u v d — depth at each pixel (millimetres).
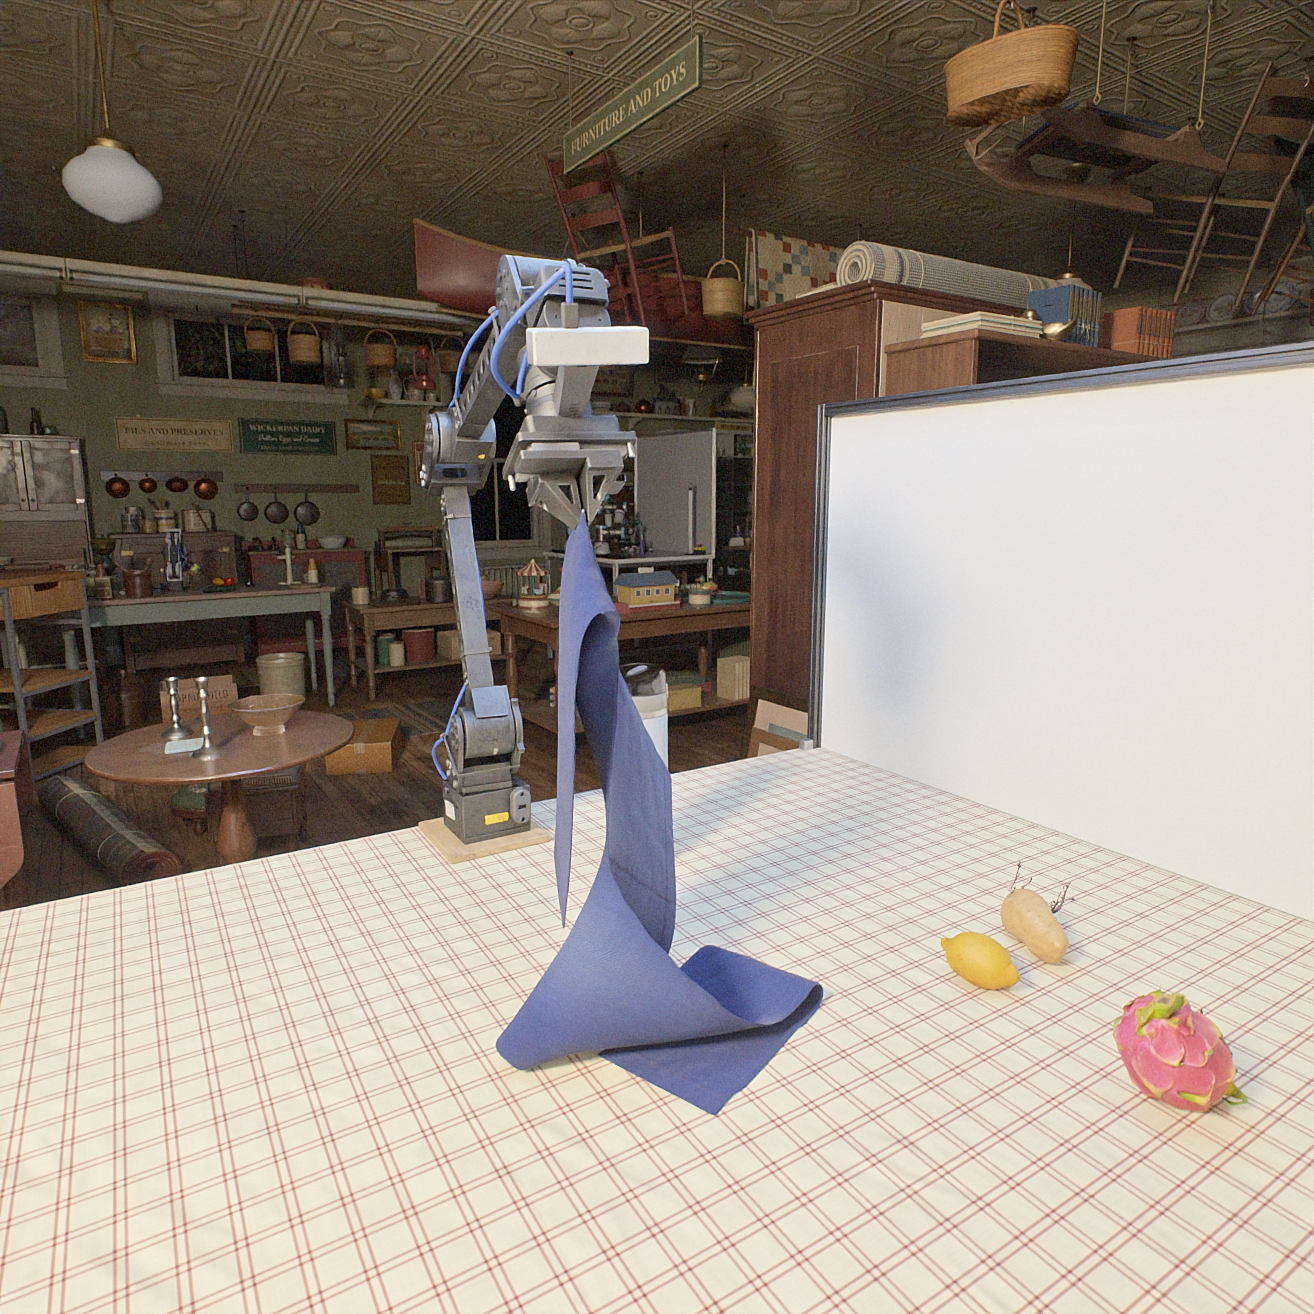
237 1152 627
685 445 6791
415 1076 708
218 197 5090
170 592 5196
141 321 6802
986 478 1259
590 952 703
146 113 3969
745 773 1473
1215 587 1009
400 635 8298
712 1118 659
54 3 3080
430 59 3486
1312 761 942
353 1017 788
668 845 862
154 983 845
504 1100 680
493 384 954
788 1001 780
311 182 4852
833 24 3236
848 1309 505
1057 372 2905
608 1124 653
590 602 657
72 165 2911
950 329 2432
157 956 894
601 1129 648
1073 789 1188
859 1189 592
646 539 7377
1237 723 1003
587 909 719
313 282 5638
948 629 1343
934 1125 651
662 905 821
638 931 703
